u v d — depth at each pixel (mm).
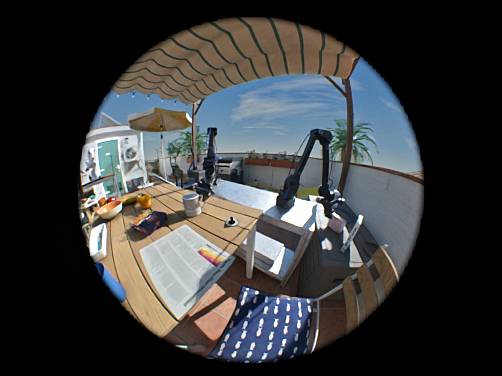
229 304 521
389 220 348
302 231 452
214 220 434
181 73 685
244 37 338
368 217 601
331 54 337
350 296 140
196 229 366
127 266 139
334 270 375
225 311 464
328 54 355
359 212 758
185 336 200
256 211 524
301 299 266
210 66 675
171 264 207
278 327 160
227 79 986
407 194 211
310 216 529
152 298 102
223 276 755
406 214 201
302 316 186
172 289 144
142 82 522
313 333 240
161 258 214
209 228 381
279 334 136
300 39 270
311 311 202
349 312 99
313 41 243
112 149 1582
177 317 89
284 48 430
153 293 117
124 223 296
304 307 224
